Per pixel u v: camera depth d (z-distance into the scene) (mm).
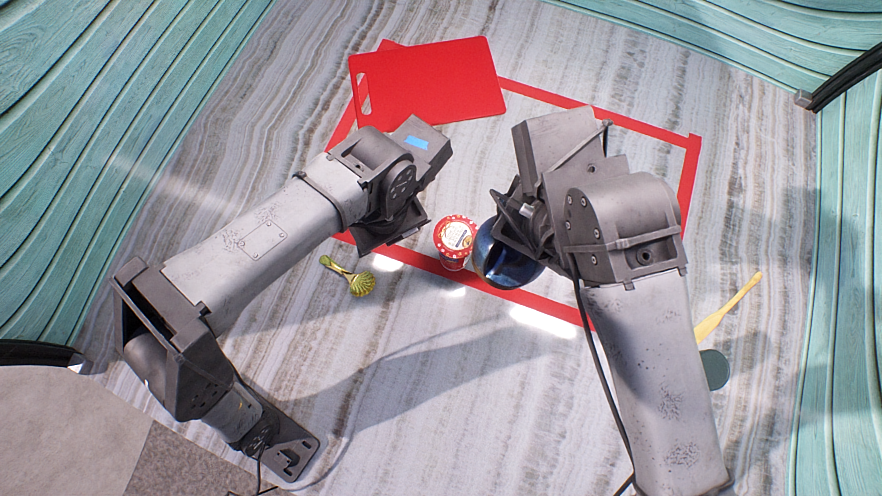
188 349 309
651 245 303
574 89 928
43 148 585
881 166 703
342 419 711
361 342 752
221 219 829
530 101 918
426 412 715
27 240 605
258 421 585
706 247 810
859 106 796
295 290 783
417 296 779
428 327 760
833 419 626
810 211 835
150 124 787
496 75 934
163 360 353
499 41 971
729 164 869
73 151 636
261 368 738
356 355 745
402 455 693
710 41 923
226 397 458
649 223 297
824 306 719
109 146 709
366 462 690
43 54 548
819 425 643
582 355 745
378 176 425
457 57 950
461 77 932
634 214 296
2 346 600
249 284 359
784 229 822
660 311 290
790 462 669
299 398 722
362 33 979
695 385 285
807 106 912
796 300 773
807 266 795
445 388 727
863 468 582
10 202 569
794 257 802
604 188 307
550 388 727
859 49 800
